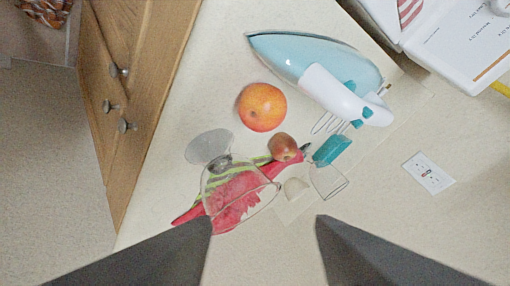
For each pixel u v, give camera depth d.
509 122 0.515
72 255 0.526
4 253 0.471
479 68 0.422
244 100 0.286
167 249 0.063
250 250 0.787
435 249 0.618
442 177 0.597
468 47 0.423
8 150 0.612
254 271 0.739
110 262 0.054
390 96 0.661
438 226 0.611
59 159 0.666
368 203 0.735
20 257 0.479
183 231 0.081
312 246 0.888
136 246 0.065
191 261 0.079
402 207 0.669
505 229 0.525
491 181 0.538
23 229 0.513
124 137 0.463
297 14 0.272
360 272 0.059
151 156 0.335
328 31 0.327
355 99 0.248
